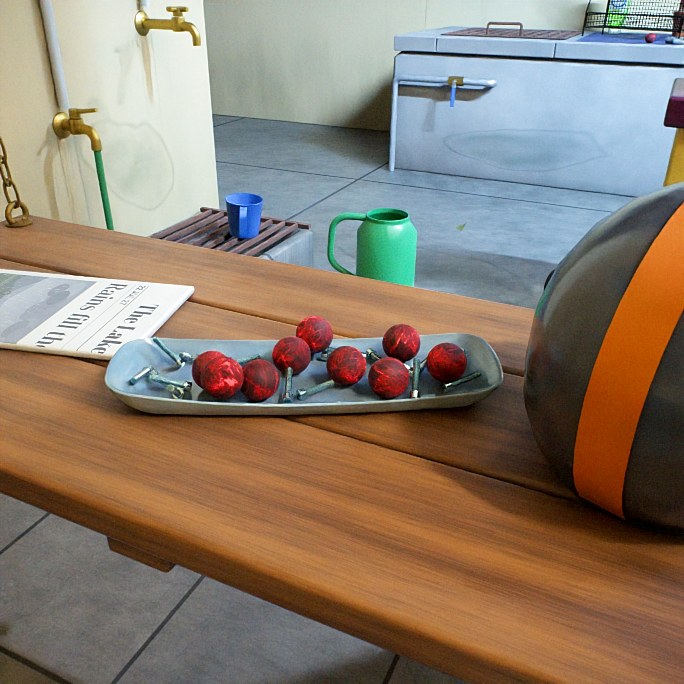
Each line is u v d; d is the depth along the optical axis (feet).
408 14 11.659
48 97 4.949
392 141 9.832
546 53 8.613
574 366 1.366
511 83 8.945
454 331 2.354
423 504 1.572
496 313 2.485
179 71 6.183
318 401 1.922
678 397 1.237
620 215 1.464
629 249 1.349
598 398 1.319
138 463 1.698
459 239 7.391
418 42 9.231
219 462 1.704
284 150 11.230
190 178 6.659
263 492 1.605
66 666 2.760
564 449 1.452
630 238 1.368
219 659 2.794
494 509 1.559
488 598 1.334
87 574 3.188
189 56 6.264
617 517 1.532
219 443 1.774
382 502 1.577
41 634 2.894
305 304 2.541
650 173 8.692
